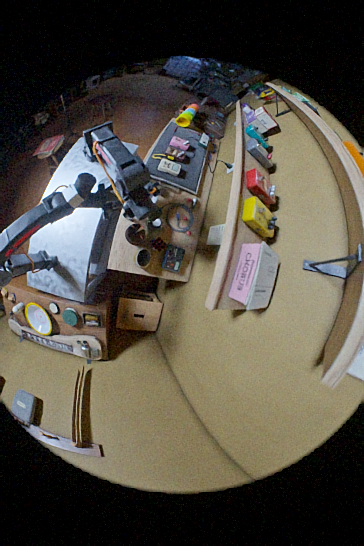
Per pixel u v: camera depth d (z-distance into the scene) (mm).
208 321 522
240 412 220
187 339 640
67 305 473
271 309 286
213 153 622
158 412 365
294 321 215
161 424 291
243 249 267
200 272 652
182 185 576
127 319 950
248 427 154
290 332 216
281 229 282
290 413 90
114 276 1254
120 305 906
